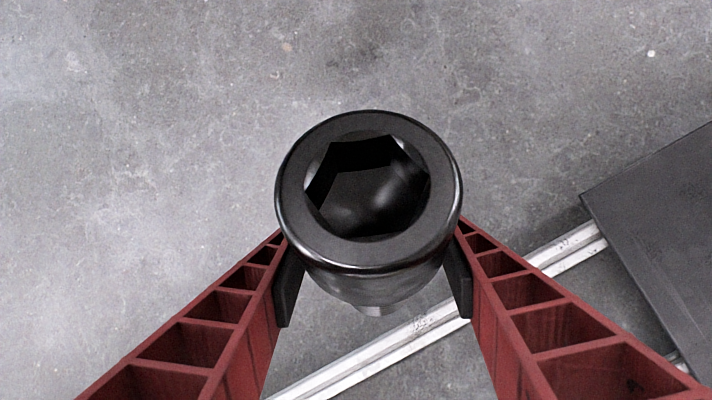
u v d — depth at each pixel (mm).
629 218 301
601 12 336
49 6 407
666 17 329
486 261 77
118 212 386
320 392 333
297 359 357
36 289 394
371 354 328
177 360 62
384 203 78
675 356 310
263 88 372
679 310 294
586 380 51
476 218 342
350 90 361
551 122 337
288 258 83
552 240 333
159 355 58
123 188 387
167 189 381
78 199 393
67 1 404
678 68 326
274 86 371
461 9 351
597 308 326
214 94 379
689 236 295
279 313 74
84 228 390
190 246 375
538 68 341
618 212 303
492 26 347
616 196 303
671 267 296
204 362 63
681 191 298
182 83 384
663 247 297
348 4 365
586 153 332
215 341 61
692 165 297
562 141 335
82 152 394
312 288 358
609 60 333
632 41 332
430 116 351
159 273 378
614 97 332
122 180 387
